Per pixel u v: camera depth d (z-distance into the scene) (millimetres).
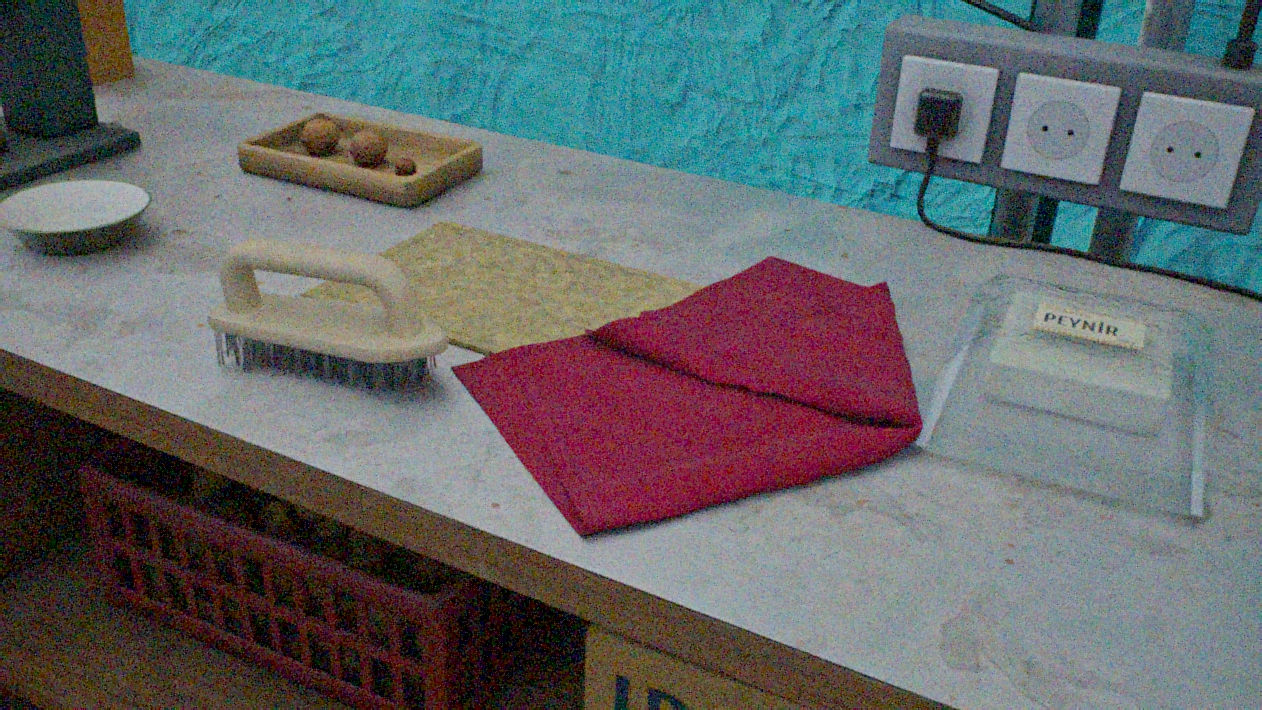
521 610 1075
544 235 1004
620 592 603
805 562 619
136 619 1113
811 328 844
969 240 1029
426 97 1653
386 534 675
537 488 670
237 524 989
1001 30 1030
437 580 1043
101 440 1224
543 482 672
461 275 913
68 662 1060
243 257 750
